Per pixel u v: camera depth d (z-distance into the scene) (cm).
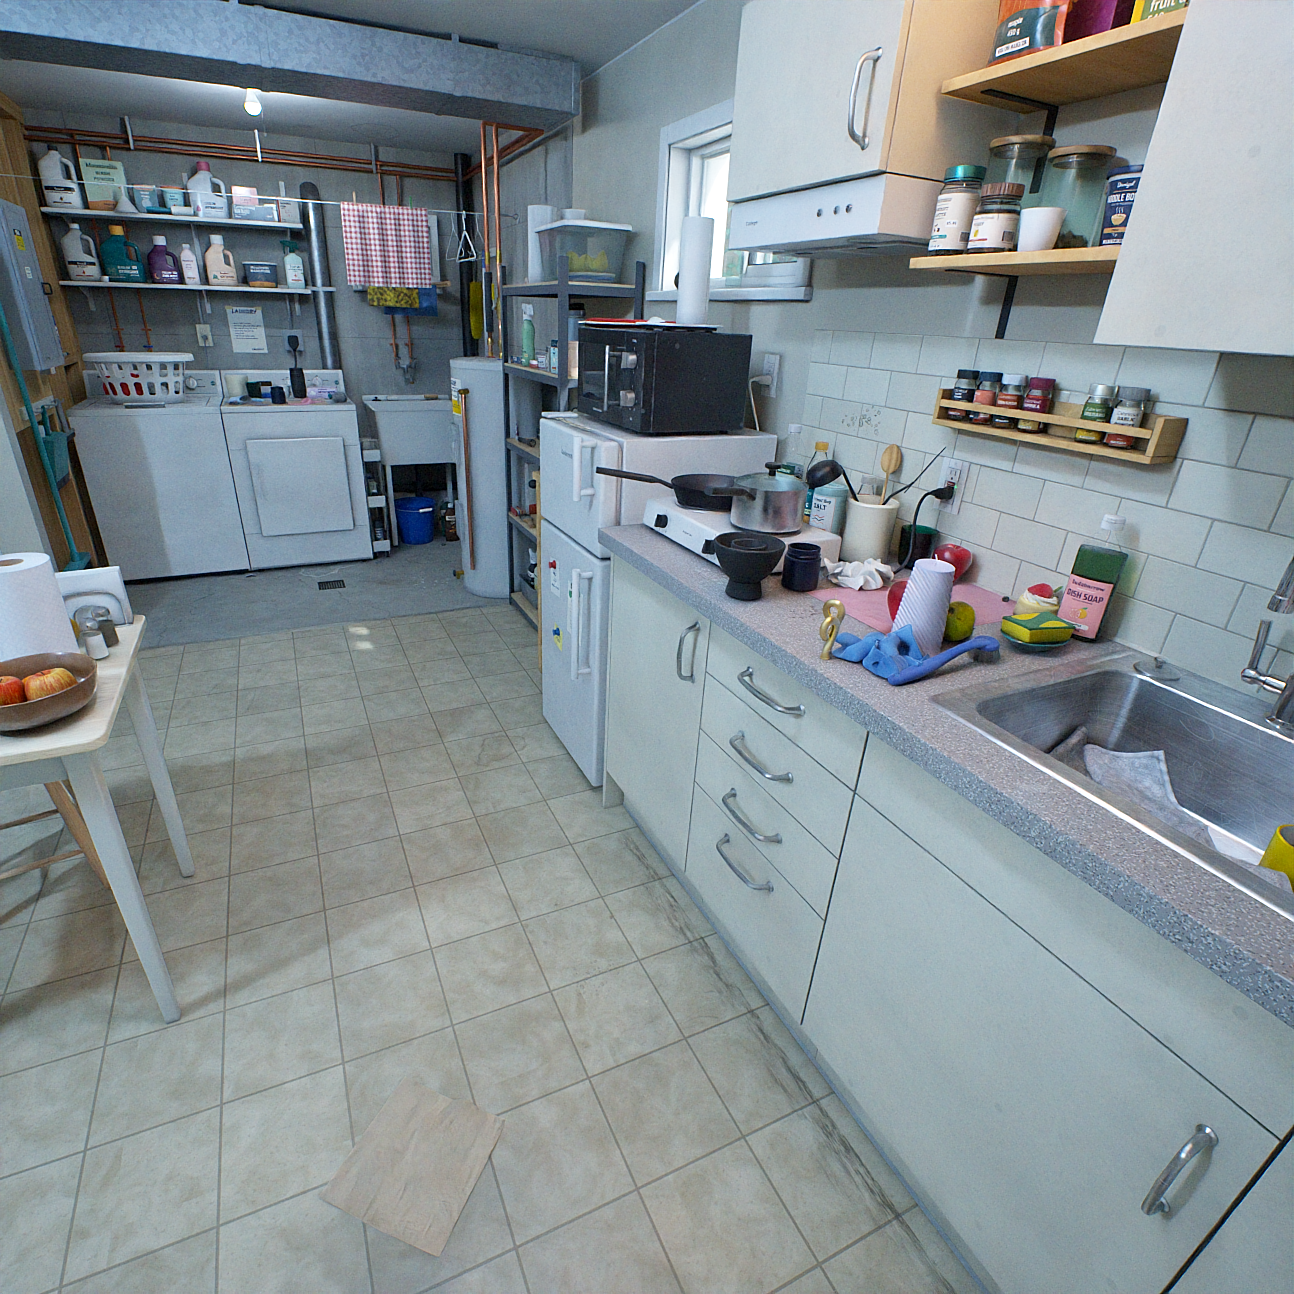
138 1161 126.2
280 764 239.5
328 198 414.1
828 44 128.1
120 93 320.3
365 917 180.7
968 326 146.9
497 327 437.5
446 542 476.7
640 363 180.2
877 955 115.9
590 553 201.9
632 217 266.5
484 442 350.3
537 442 334.6
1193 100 80.5
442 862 200.0
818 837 125.6
